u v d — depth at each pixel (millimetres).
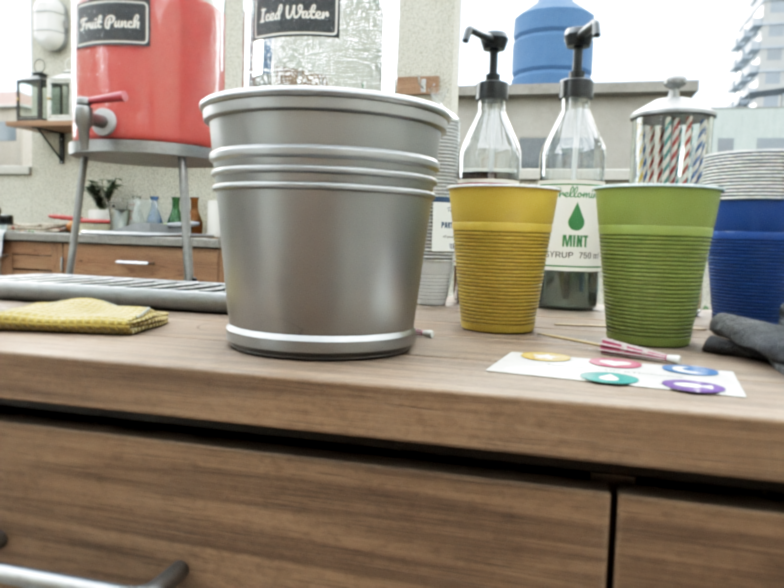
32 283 681
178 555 410
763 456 313
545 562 354
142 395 393
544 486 352
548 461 368
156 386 391
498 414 342
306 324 410
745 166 584
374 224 408
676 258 500
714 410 322
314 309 408
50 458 428
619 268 519
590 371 403
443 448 383
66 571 431
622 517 343
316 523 386
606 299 539
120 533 419
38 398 412
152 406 392
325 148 389
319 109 385
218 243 2390
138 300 652
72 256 834
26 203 3200
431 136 431
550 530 353
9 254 2634
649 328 513
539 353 458
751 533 329
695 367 424
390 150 404
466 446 348
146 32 758
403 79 2697
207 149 809
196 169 2968
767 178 575
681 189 490
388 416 357
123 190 3065
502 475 365
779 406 334
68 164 3128
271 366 394
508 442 342
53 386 409
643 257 505
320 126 389
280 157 395
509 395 341
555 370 403
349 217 401
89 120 728
